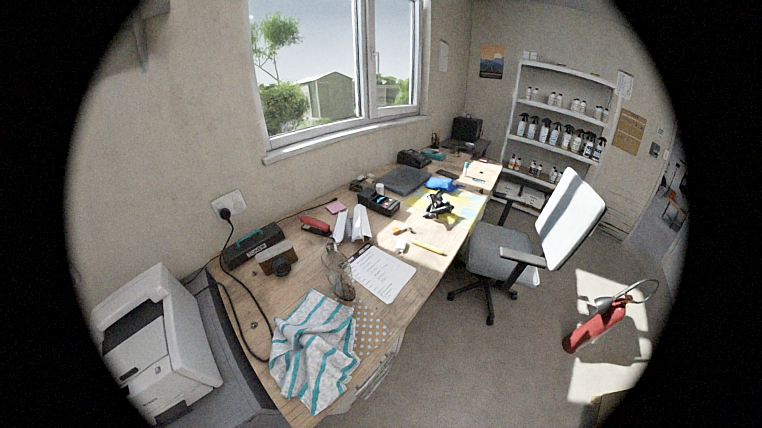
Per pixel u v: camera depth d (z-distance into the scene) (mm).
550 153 1759
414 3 1023
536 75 1487
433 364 867
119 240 321
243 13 431
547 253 781
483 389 705
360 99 1088
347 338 402
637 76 627
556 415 441
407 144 1500
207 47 374
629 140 991
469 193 985
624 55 640
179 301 352
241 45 453
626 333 599
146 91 287
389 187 1006
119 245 322
